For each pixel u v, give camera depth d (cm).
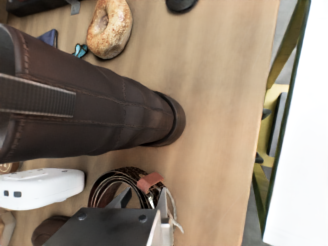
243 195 19.8
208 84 22.0
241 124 20.2
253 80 19.8
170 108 19.9
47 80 7.7
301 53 22.1
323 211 20.6
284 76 93.5
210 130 21.7
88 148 10.9
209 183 21.6
